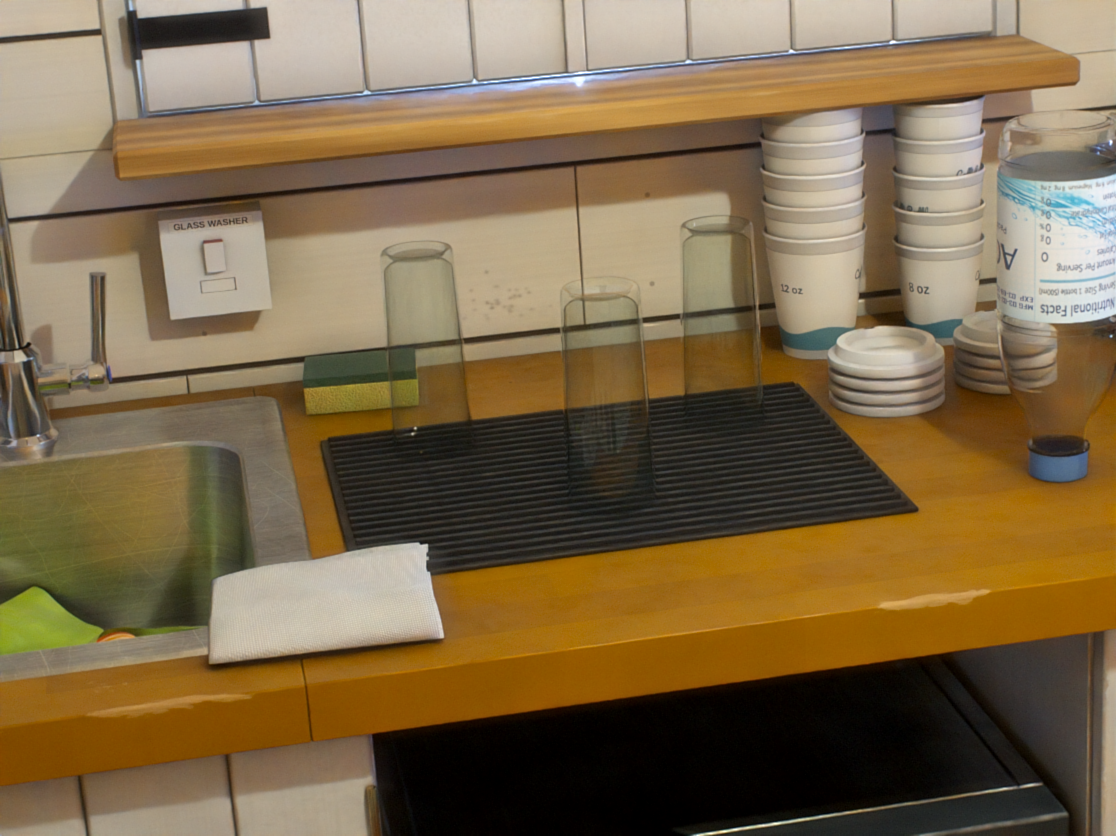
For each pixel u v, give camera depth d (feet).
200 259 6.115
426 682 4.501
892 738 5.474
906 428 5.672
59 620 5.832
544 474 5.446
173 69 6.028
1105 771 4.968
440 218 6.335
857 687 5.752
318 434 5.919
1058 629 4.737
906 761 5.357
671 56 6.273
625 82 6.136
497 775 5.420
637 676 4.586
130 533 5.940
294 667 4.534
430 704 4.518
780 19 6.299
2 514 5.865
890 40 6.380
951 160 6.109
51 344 6.239
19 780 4.402
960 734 5.471
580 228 6.422
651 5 6.218
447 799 5.321
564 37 6.200
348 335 6.391
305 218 6.262
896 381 5.734
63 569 5.930
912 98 6.002
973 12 6.399
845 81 5.962
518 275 6.430
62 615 5.863
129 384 6.317
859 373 5.748
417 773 5.456
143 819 4.568
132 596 5.983
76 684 4.524
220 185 6.189
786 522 5.080
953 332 6.297
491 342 6.480
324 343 6.385
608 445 5.614
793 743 5.481
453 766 5.478
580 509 5.239
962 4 6.385
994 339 5.859
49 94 6.027
